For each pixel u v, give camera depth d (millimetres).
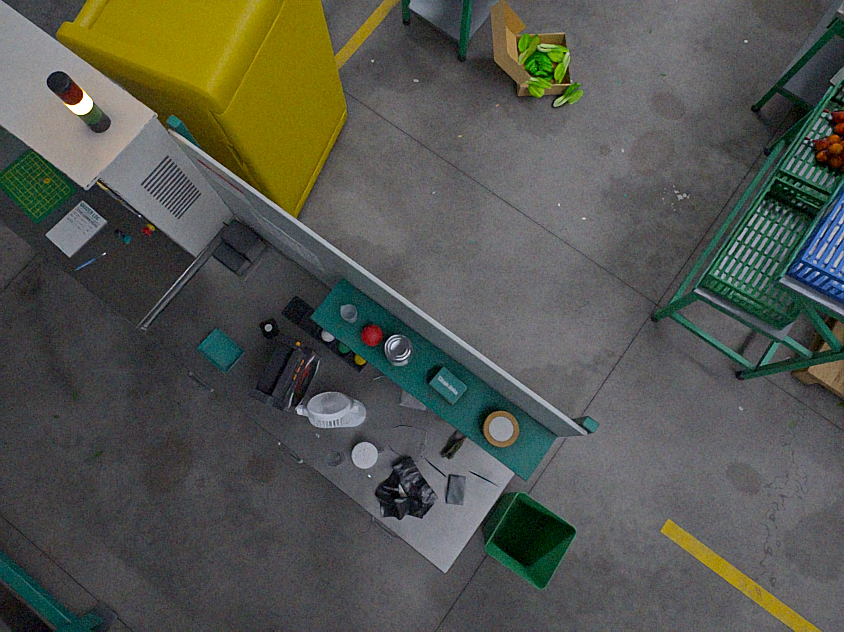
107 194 2520
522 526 3076
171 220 2147
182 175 2040
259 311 2408
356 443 2293
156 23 2238
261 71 2441
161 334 2387
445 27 3554
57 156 1712
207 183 2193
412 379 1872
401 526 2226
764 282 2748
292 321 2364
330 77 3123
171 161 1947
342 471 2270
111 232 2482
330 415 1951
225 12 2245
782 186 2771
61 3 3768
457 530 2223
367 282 1723
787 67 3386
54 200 2509
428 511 2238
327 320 1914
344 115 3530
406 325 1911
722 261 2799
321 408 1988
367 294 1907
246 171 2811
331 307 1924
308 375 2246
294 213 3379
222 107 2273
